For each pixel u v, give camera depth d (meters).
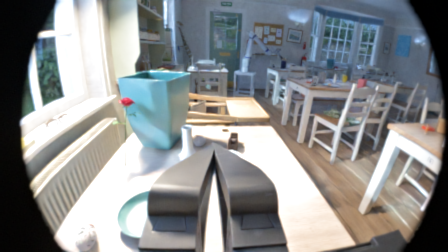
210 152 0.115
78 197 0.741
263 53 5.204
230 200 0.068
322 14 5.314
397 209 1.362
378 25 5.411
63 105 0.919
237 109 1.200
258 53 5.180
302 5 4.932
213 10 4.734
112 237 0.367
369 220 1.285
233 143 0.761
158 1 1.902
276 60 5.433
